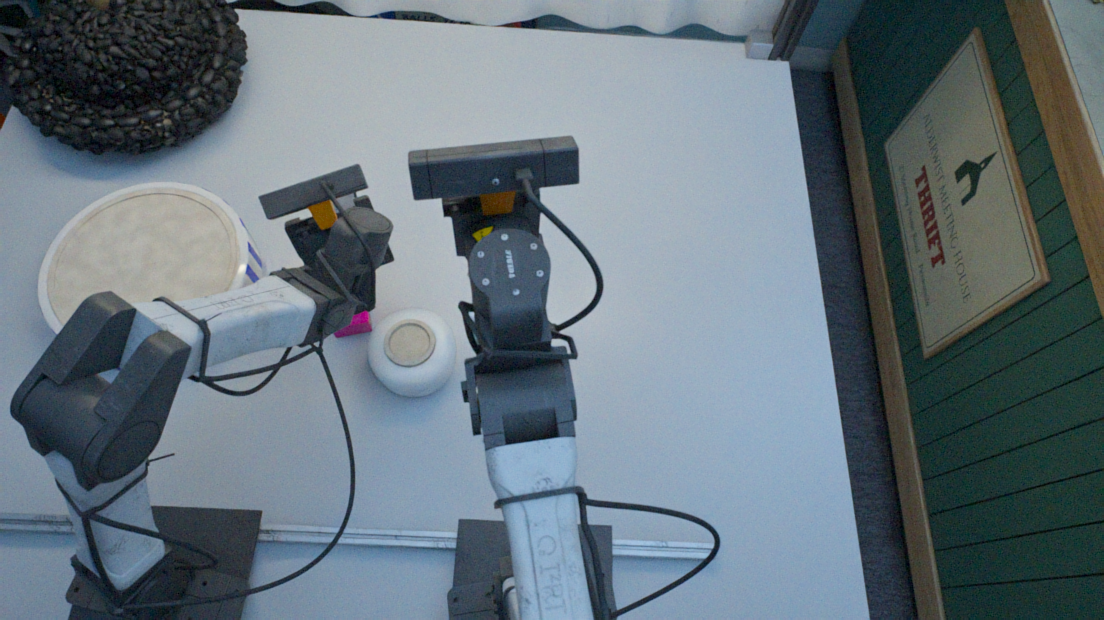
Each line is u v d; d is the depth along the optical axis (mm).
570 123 1190
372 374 983
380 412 961
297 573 727
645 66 1253
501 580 707
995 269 1429
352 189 840
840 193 2225
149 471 911
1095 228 1181
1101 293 1159
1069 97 1229
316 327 749
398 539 874
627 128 1192
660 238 1103
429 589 870
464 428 958
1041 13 1314
